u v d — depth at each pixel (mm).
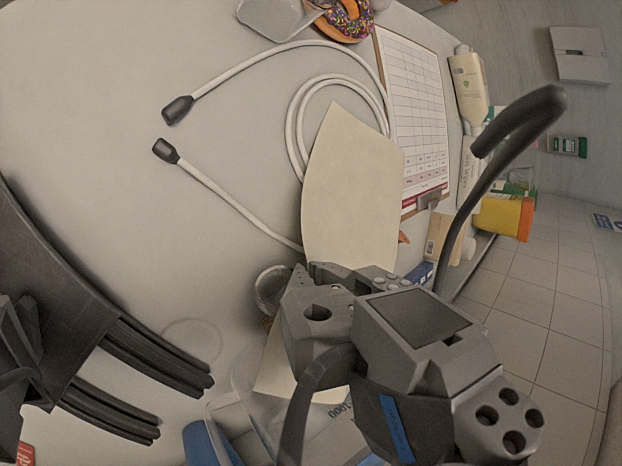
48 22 55
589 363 187
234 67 168
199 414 221
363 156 260
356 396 78
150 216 164
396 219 264
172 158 155
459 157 477
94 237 137
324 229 213
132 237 157
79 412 108
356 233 231
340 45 222
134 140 143
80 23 77
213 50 157
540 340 293
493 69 879
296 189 241
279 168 224
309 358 84
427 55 331
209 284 206
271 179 222
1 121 59
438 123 383
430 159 383
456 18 866
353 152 256
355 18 206
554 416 160
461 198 486
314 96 227
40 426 86
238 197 206
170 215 174
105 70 110
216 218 198
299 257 261
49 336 93
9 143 71
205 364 213
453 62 372
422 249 434
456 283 485
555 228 599
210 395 226
